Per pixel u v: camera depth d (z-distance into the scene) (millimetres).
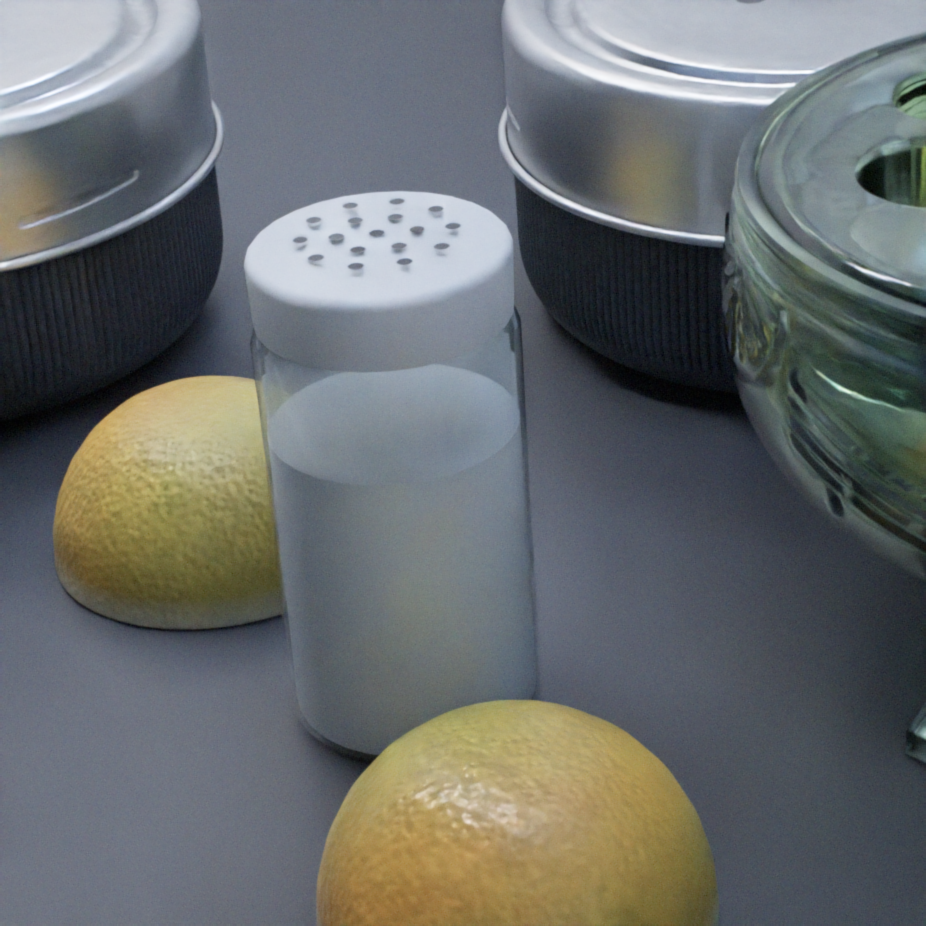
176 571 573
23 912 497
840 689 542
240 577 574
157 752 539
